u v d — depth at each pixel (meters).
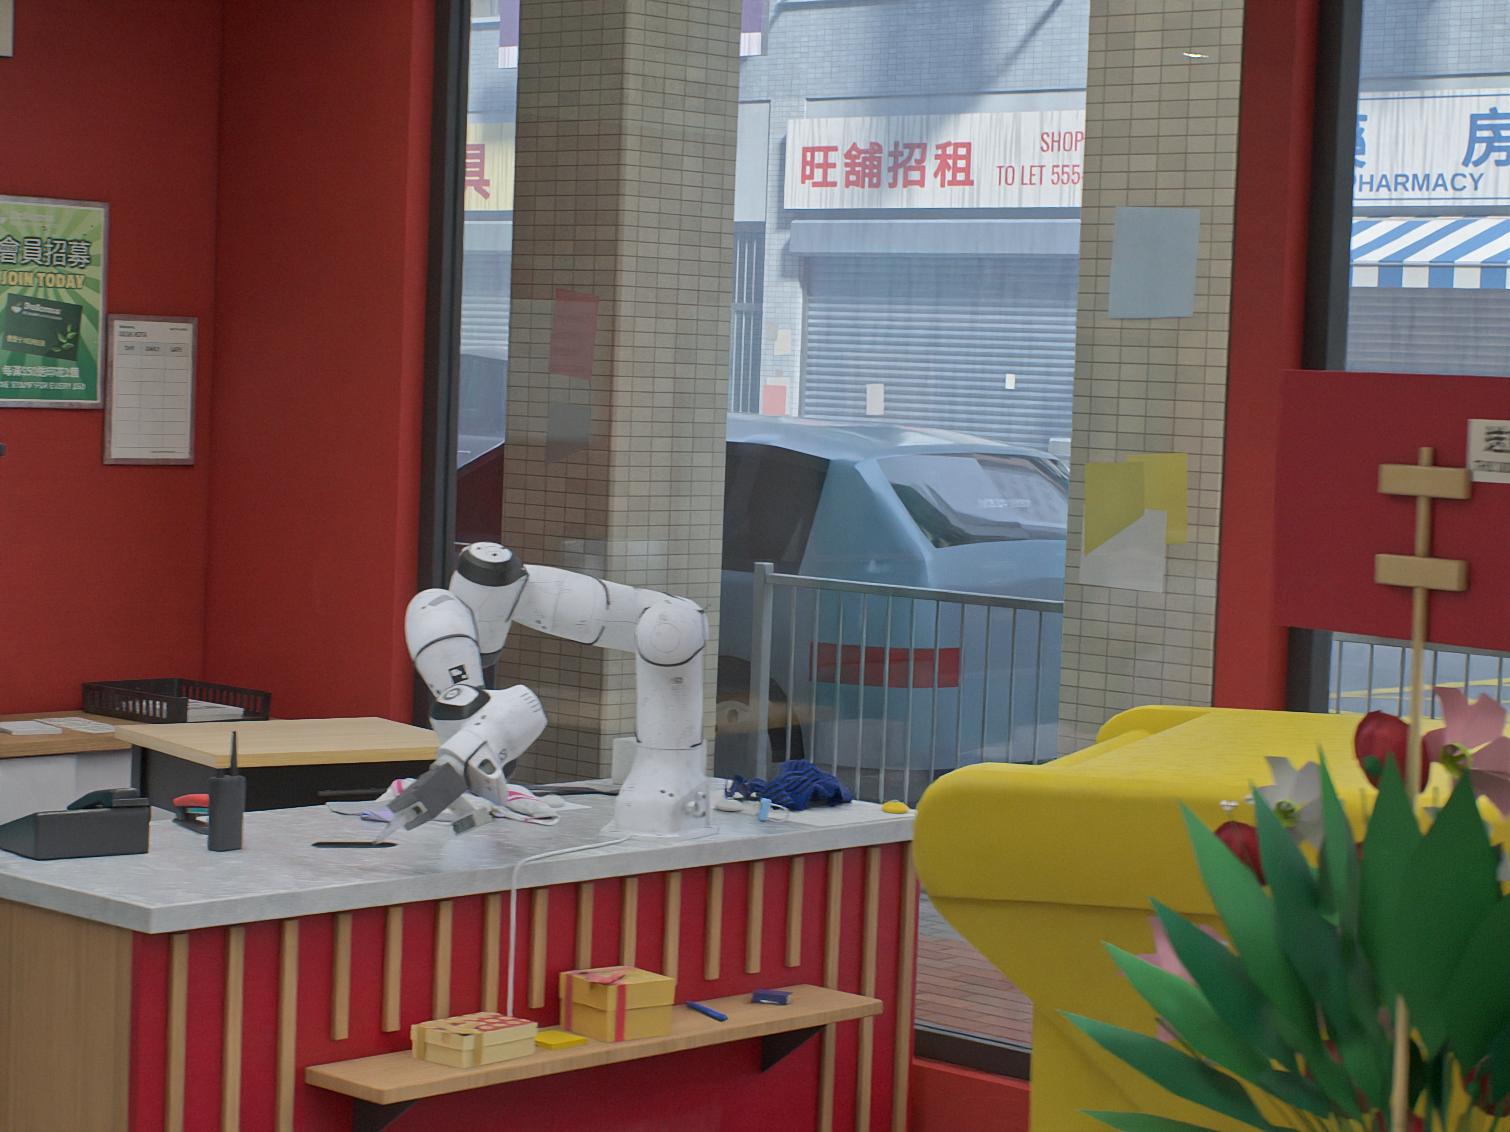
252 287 7.189
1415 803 2.684
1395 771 2.666
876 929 5.733
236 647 7.253
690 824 5.429
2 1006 4.828
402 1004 4.952
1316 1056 2.814
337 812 5.524
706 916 5.430
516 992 5.125
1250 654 5.397
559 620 5.436
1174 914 2.909
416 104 6.829
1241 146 5.390
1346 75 5.339
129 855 4.991
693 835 5.392
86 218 7.008
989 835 3.368
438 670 5.210
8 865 4.853
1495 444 2.617
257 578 7.197
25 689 6.993
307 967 4.811
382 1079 4.755
